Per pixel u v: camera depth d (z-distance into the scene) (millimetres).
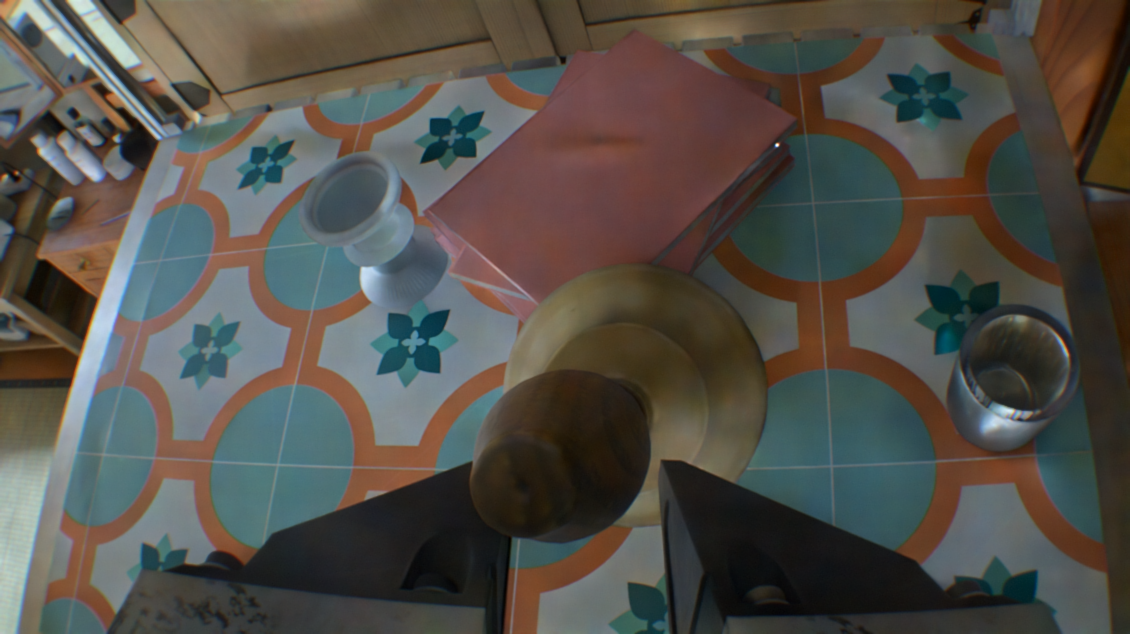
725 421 225
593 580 502
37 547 618
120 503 614
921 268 546
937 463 483
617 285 240
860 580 99
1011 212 549
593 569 505
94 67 722
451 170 690
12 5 1224
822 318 547
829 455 503
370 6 861
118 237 1485
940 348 517
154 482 615
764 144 558
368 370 615
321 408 609
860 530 476
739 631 84
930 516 469
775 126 563
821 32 672
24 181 1665
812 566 103
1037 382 466
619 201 564
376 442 584
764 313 560
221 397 638
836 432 509
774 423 522
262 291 680
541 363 229
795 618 86
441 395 589
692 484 137
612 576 500
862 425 507
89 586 584
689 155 568
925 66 627
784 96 644
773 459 511
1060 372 427
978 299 525
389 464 573
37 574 604
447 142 707
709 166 560
